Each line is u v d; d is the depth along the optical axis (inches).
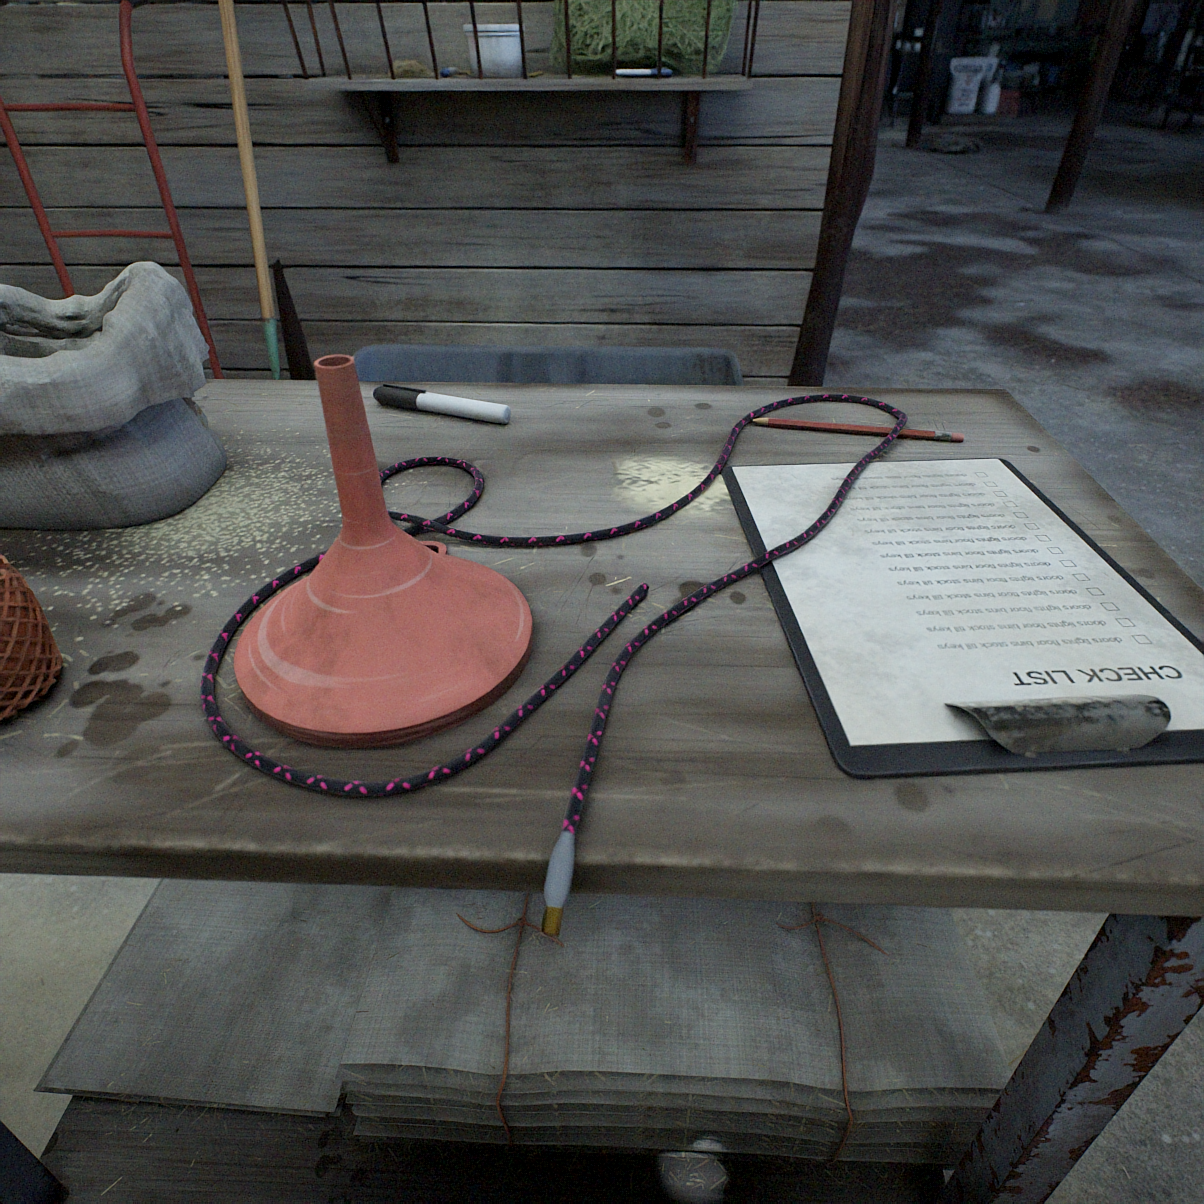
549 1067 27.81
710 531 21.88
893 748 15.14
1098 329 137.92
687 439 26.73
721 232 89.15
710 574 20.18
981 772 14.79
